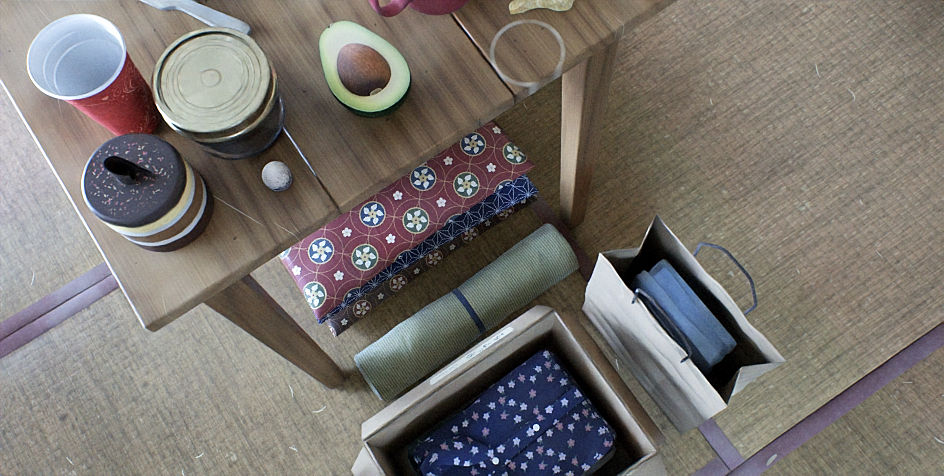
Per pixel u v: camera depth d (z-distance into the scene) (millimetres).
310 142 808
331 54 788
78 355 1483
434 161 1370
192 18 855
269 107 747
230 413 1439
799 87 1567
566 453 1220
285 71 832
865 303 1440
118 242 786
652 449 1171
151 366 1471
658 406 1402
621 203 1516
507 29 834
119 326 1496
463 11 842
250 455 1416
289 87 827
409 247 1353
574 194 1331
